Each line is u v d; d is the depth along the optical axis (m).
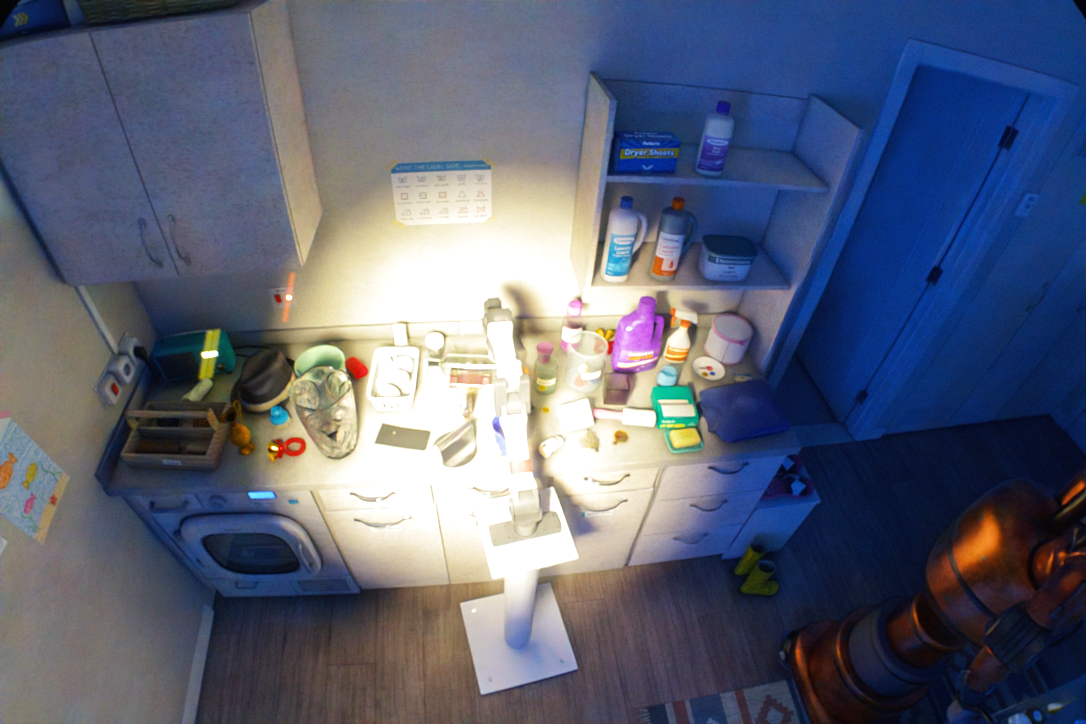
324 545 1.901
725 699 2.018
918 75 2.216
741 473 1.891
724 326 2.016
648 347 1.902
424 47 1.344
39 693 1.081
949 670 2.087
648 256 1.825
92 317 1.449
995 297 2.344
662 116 1.573
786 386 3.320
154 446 1.541
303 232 1.422
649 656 2.142
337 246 1.738
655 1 1.327
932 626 1.416
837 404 3.126
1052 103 1.630
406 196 1.651
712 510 1.980
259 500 1.651
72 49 0.916
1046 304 2.439
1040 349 2.722
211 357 1.749
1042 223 2.035
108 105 1.015
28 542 1.131
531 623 1.985
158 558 1.743
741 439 1.783
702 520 2.102
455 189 1.659
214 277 1.736
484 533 1.505
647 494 1.894
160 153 1.119
